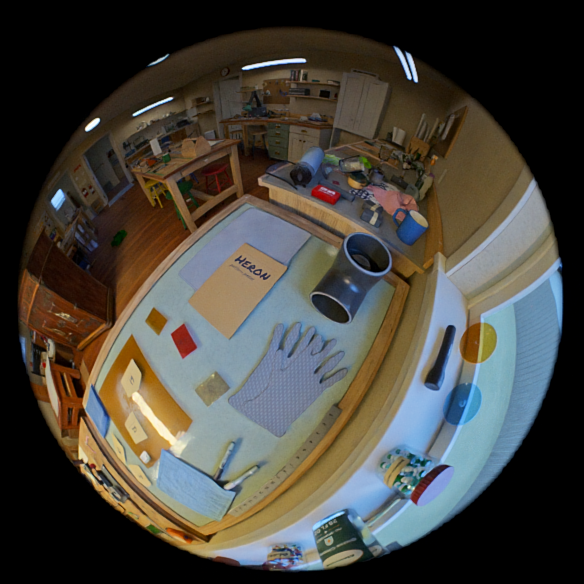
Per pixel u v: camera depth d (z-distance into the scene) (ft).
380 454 0.510
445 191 1.471
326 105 4.406
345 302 0.954
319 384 1.052
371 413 0.945
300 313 1.293
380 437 0.562
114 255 4.745
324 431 0.924
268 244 1.504
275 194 1.980
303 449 0.863
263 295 1.284
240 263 1.391
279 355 1.118
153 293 1.281
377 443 0.544
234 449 0.851
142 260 4.655
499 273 0.521
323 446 0.880
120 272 4.418
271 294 1.342
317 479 0.735
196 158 3.115
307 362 1.108
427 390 0.639
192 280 1.322
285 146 6.364
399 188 2.075
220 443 0.860
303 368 1.091
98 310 2.948
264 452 0.862
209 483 0.649
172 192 3.381
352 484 0.438
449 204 1.269
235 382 1.064
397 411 0.609
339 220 1.754
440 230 1.269
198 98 4.928
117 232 5.019
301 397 1.011
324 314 1.248
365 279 0.903
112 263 4.574
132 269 4.490
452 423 0.469
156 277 1.321
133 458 0.569
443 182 1.614
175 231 5.207
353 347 1.207
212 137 8.747
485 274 0.644
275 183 1.751
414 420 0.575
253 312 1.275
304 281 1.404
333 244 1.556
